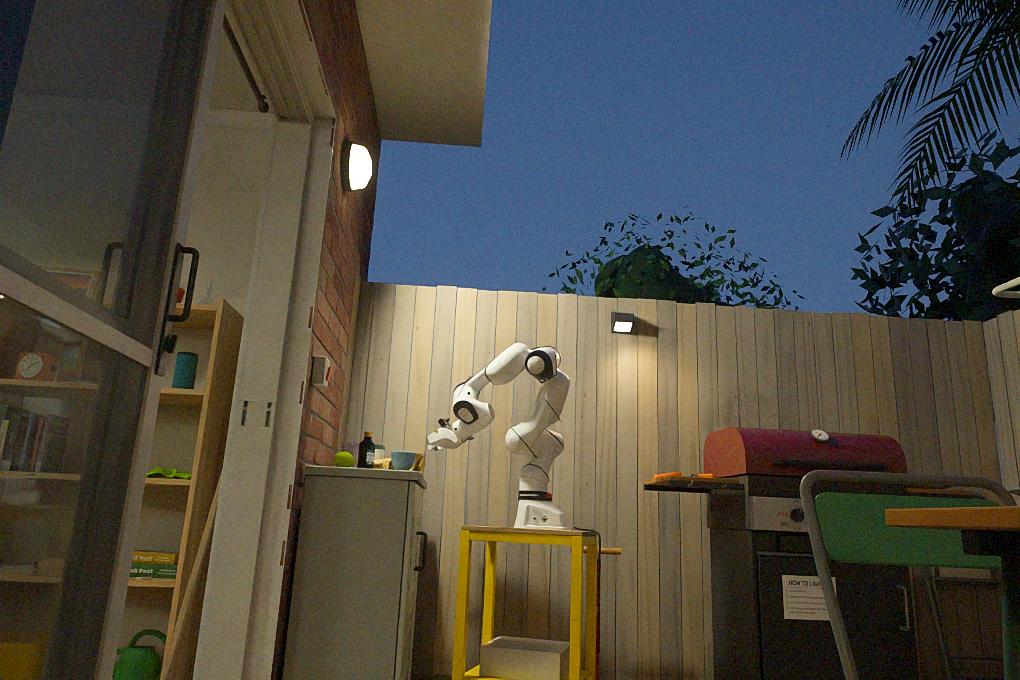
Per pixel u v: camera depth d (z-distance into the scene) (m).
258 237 2.461
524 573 3.155
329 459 2.892
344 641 2.244
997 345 3.498
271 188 2.478
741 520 2.687
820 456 2.691
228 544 2.178
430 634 3.067
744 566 2.657
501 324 3.434
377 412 3.286
